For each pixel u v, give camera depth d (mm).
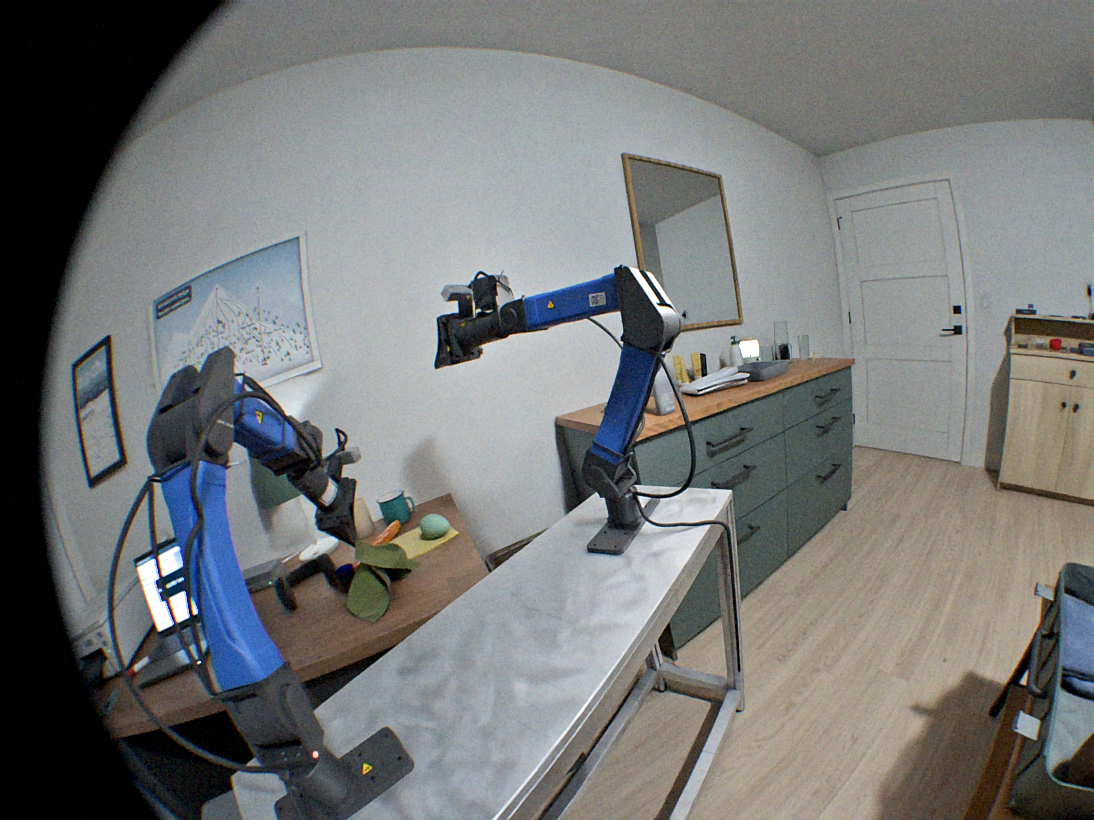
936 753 628
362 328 821
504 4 556
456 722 281
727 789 713
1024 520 1432
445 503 978
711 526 635
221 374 173
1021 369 1481
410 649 382
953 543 1470
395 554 580
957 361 2054
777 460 1375
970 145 1372
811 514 1642
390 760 211
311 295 690
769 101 1472
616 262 1346
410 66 622
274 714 129
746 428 1176
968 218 1631
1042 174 1093
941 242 1852
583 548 610
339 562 670
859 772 666
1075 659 333
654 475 994
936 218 1807
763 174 1834
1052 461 1436
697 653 1227
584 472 624
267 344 615
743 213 1766
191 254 340
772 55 1049
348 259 742
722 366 1816
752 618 1354
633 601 464
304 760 131
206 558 129
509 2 554
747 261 1834
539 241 1134
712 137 1542
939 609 1132
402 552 599
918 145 1641
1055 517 1347
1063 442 1359
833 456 1708
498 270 1066
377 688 308
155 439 102
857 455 2724
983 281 1725
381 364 881
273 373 644
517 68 871
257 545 642
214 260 417
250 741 103
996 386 1877
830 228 2406
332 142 571
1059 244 1213
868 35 788
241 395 192
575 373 1319
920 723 739
